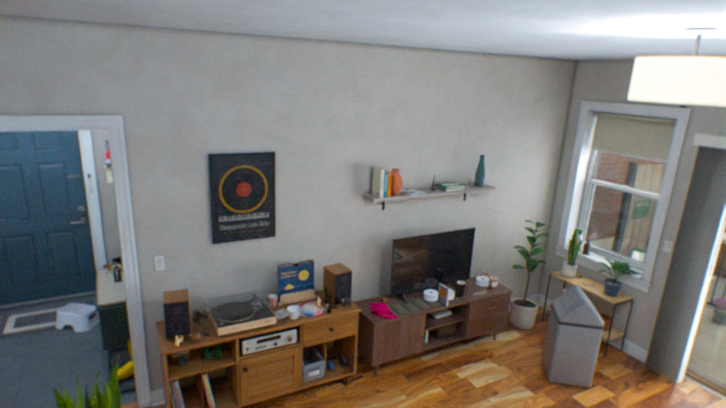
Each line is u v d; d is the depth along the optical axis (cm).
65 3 203.3
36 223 503.0
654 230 442.4
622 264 468.5
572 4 148.6
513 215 516.7
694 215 403.3
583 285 488.1
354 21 224.1
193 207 349.9
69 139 496.6
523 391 411.9
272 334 358.2
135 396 384.7
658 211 437.5
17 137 474.9
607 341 463.0
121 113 311.0
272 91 354.4
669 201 428.9
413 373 430.2
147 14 233.3
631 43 276.4
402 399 395.0
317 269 415.8
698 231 401.4
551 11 165.2
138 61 307.6
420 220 456.3
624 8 151.9
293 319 364.7
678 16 163.9
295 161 378.4
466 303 446.5
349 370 406.1
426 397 398.8
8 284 506.0
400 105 410.7
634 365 457.4
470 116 450.8
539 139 503.9
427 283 454.2
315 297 399.7
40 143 485.6
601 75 475.1
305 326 367.1
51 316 498.7
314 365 388.0
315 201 396.7
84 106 300.1
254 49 340.0
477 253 506.1
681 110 410.9
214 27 291.9
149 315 356.2
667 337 432.5
